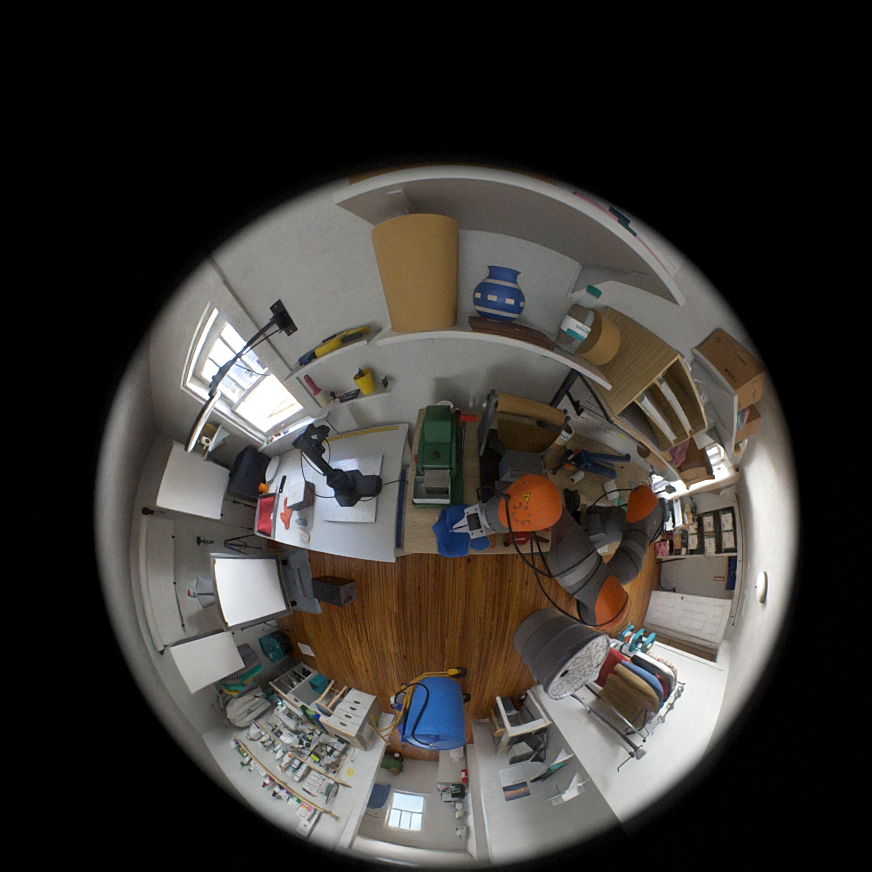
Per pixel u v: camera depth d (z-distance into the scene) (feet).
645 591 4.188
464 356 1.444
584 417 2.003
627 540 0.972
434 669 4.253
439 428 1.706
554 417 1.383
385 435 2.870
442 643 4.473
